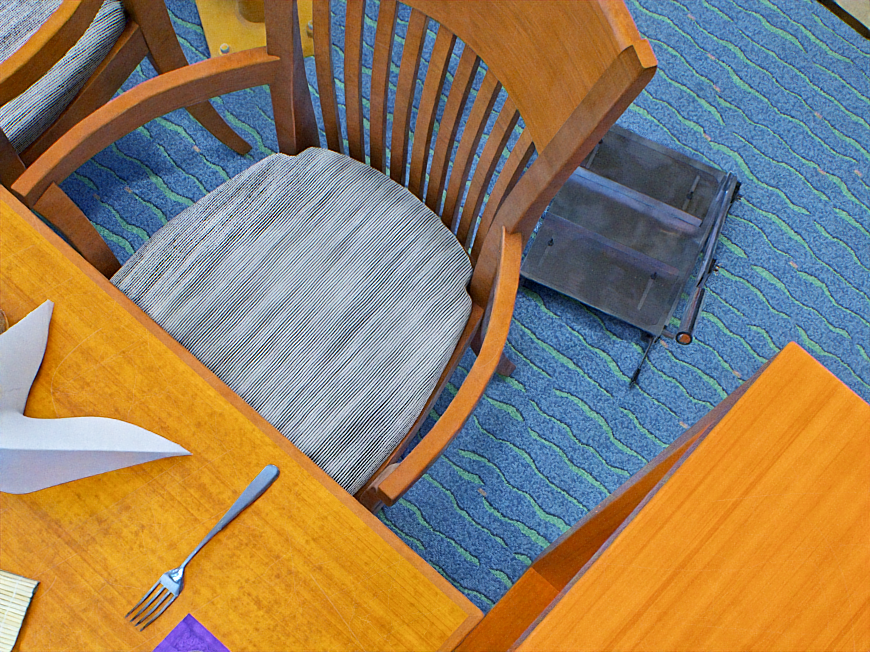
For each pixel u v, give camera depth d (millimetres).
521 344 1719
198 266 1231
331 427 1197
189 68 1102
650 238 1682
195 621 899
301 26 1786
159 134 1792
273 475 920
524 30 921
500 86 1007
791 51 1801
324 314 1217
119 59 1353
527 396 1705
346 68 1122
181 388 937
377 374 1207
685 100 1787
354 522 915
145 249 1244
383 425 1201
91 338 946
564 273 1673
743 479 631
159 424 932
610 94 853
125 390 938
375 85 1130
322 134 1786
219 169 1779
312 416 1199
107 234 1763
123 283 1234
